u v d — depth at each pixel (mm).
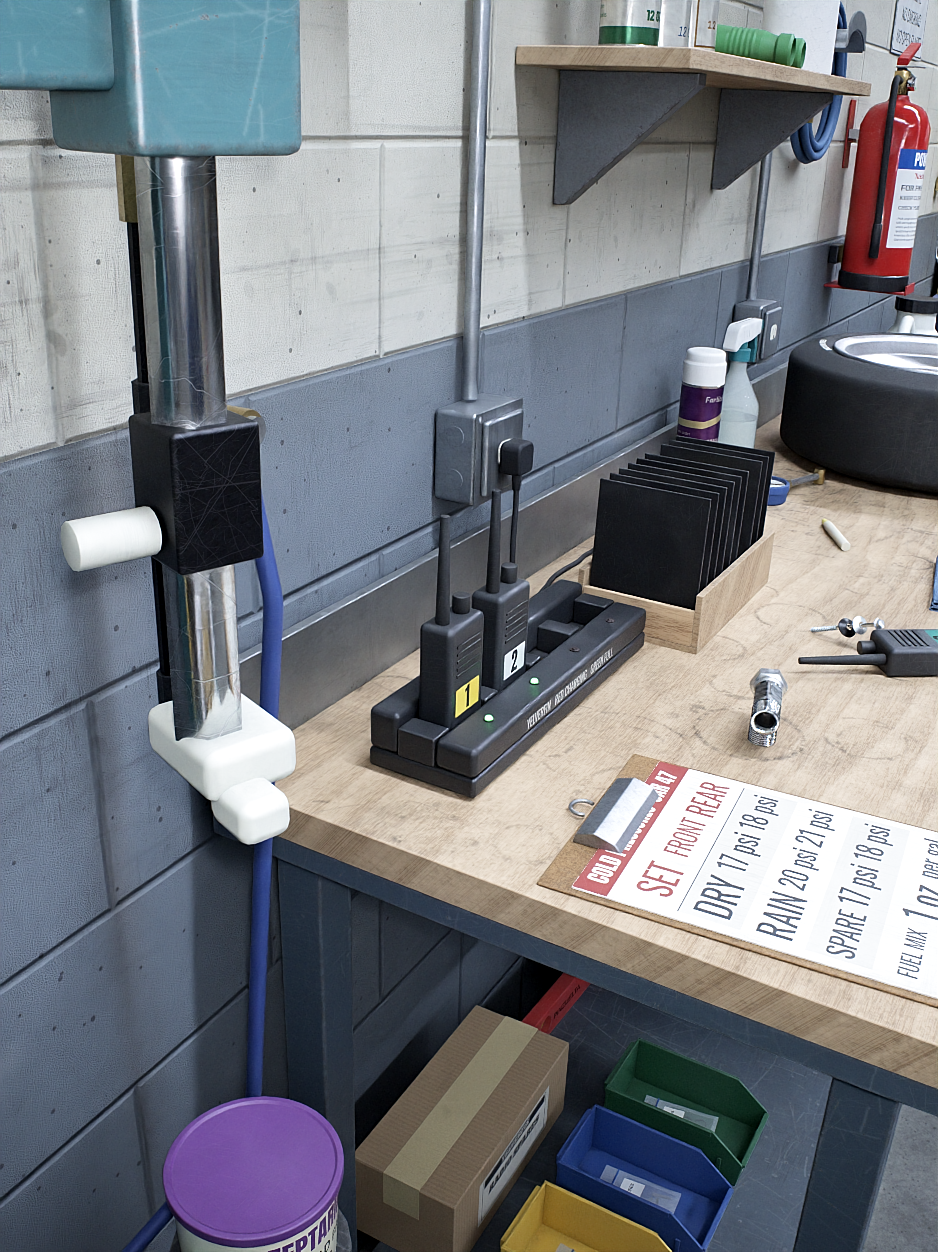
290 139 498
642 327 1730
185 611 583
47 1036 961
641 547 1313
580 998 1774
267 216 970
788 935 853
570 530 1587
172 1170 898
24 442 808
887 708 1201
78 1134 1023
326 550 1156
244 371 991
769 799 1025
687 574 1294
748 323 1844
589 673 1185
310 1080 1182
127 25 441
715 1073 1545
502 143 1268
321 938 1100
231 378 979
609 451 1727
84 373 840
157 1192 1148
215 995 1162
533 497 1486
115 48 450
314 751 1086
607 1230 1343
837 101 2196
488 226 1283
